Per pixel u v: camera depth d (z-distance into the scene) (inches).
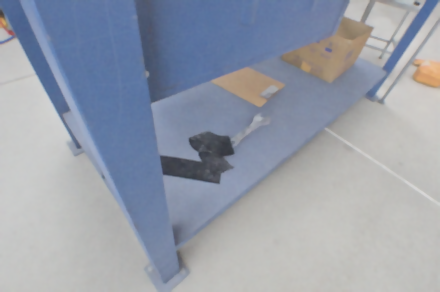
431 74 59.44
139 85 6.06
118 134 6.58
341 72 41.61
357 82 41.36
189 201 20.93
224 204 21.12
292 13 12.17
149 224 11.56
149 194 9.80
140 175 8.53
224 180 22.97
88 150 23.85
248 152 25.98
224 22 9.26
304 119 31.49
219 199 21.42
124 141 6.92
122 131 6.62
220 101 32.12
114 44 4.92
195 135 25.69
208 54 9.78
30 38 20.50
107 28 4.61
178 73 9.27
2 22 58.64
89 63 4.80
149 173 8.86
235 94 33.62
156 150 8.29
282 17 11.78
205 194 21.62
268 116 30.20
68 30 4.14
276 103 33.38
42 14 3.71
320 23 15.15
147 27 7.10
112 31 4.72
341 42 34.96
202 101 31.65
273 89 34.90
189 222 19.55
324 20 15.29
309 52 39.36
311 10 13.17
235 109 31.24
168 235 14.38
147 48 7.56
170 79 9.17
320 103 34.81
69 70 4.60
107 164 7.00
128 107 6.25
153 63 8.10
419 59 70.18
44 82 23.71
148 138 7.59
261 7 10.21
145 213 10.57
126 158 7.44
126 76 5.62
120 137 6.71
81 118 5.54
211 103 31.56
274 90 34.43
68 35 4.19
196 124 28.24
